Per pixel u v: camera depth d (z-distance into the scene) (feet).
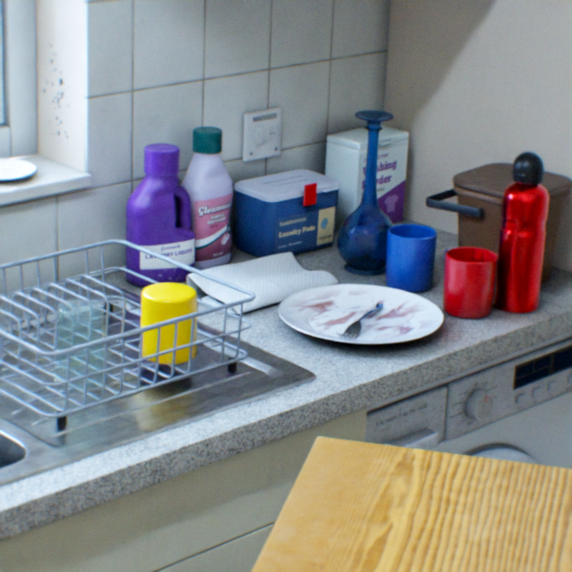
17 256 8.406
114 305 8.420
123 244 8.890
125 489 6.660
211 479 7.123
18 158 9.023
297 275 8.701
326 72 9.629
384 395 7.687
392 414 8.057
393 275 8.750
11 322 7.673
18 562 6.467
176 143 8.957
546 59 9.090
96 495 6.555
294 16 9.319
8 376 7.302
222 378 7.568
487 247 8.809
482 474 6.139
